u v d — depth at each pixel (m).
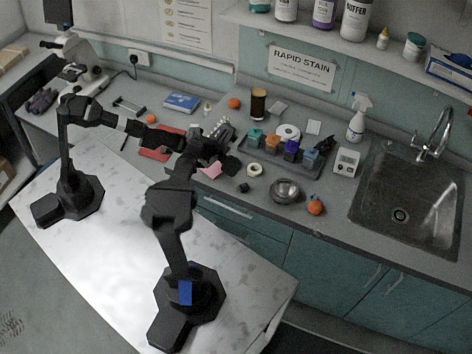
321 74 1.440
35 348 1.582
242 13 1.210
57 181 1.236
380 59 1.048
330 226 1.180
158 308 0.947
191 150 0.856
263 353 1.694
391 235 1.153
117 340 1.694
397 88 1.305
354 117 1.367
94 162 1.302
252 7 1.194
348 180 1.312
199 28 1.549
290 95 1.579
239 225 1.458
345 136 1.466
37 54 1.913
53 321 1.714
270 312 0.962
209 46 1.603
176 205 0.658
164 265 1.047
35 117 1.746
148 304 0.961
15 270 1.893
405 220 1.397
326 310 1.701
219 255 1.077
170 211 0.650
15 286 1.820
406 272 1.095
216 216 1.495
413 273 1.081
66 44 1.531
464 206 1.240
